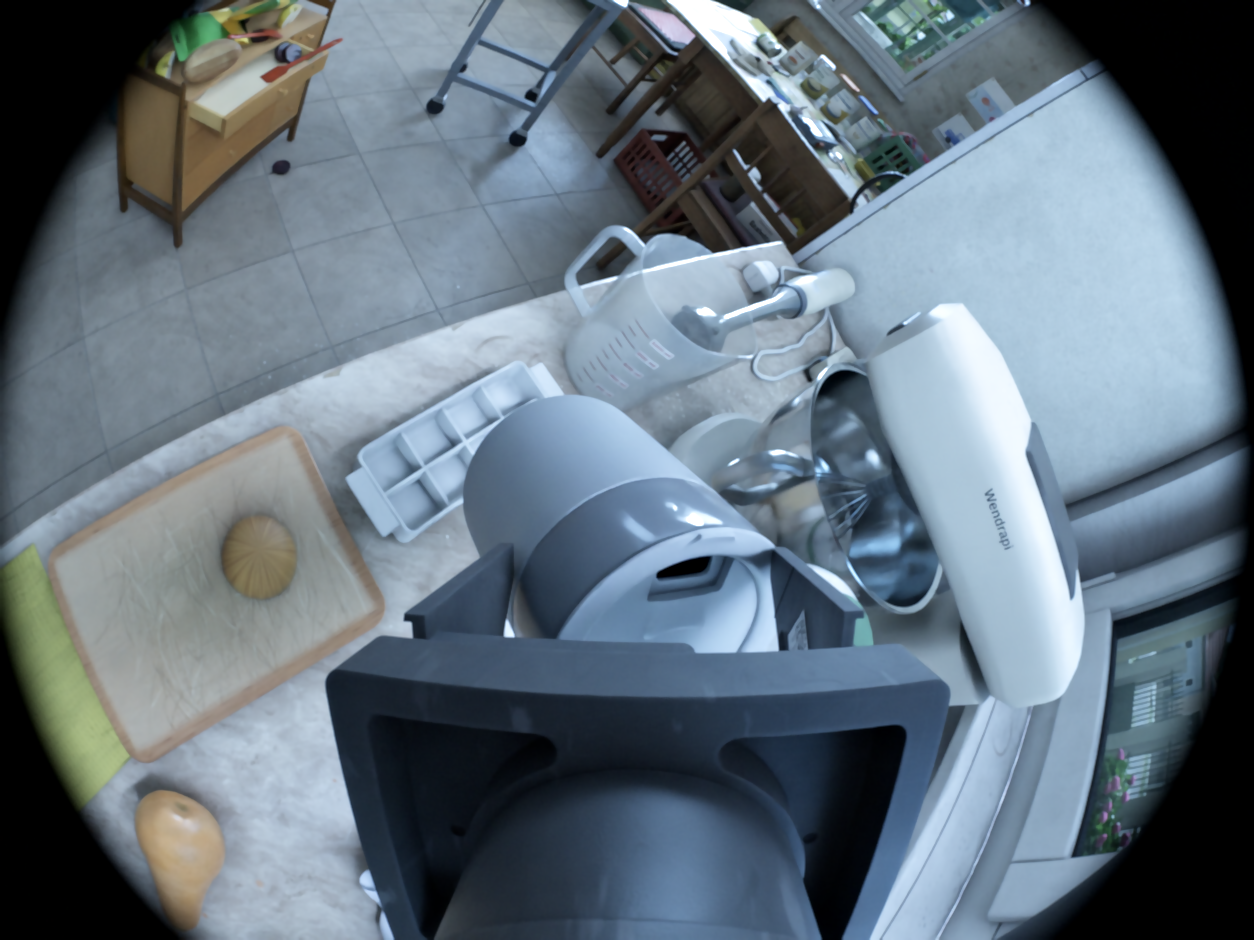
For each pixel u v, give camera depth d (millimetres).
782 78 1781
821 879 93
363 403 429
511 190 1824
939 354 341
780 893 55
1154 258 459
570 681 83
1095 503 649
